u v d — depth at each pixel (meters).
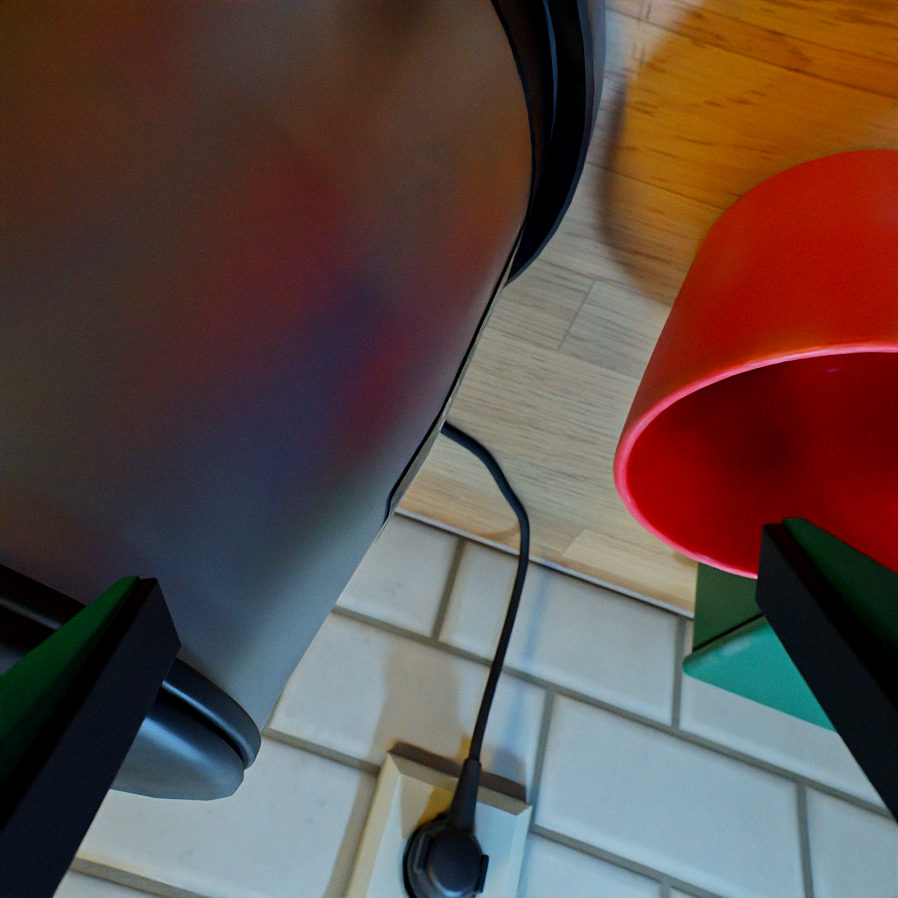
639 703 0.434
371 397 0.134
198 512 0.106
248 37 0.123
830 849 0.414
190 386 0.106
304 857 0.360
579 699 0.429
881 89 0.208
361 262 0.129
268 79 0.123
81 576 0.094
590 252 0.270
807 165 0.222
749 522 0.245
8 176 0.102
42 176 0.104
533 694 0.424
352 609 0.430
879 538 0.229
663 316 0.285
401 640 0.425
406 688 0.411
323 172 0.125
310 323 0.121
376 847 0.355
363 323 0.130
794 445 0.257
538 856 0.381
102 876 0.344
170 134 0.112
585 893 0.377
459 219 0.156
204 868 0.351
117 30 0.114
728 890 0.393
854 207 0.195
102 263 0.103
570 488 0.394
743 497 0.249
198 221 0.111
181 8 0.120
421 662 0.420
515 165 0.181
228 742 0.122
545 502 0.412
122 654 0.071
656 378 0.197
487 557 0.463
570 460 0.374
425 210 0.144
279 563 0.119
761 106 0.217
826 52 0.204
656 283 0.274
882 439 0.243
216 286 0.110
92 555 0.095
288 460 0.118
